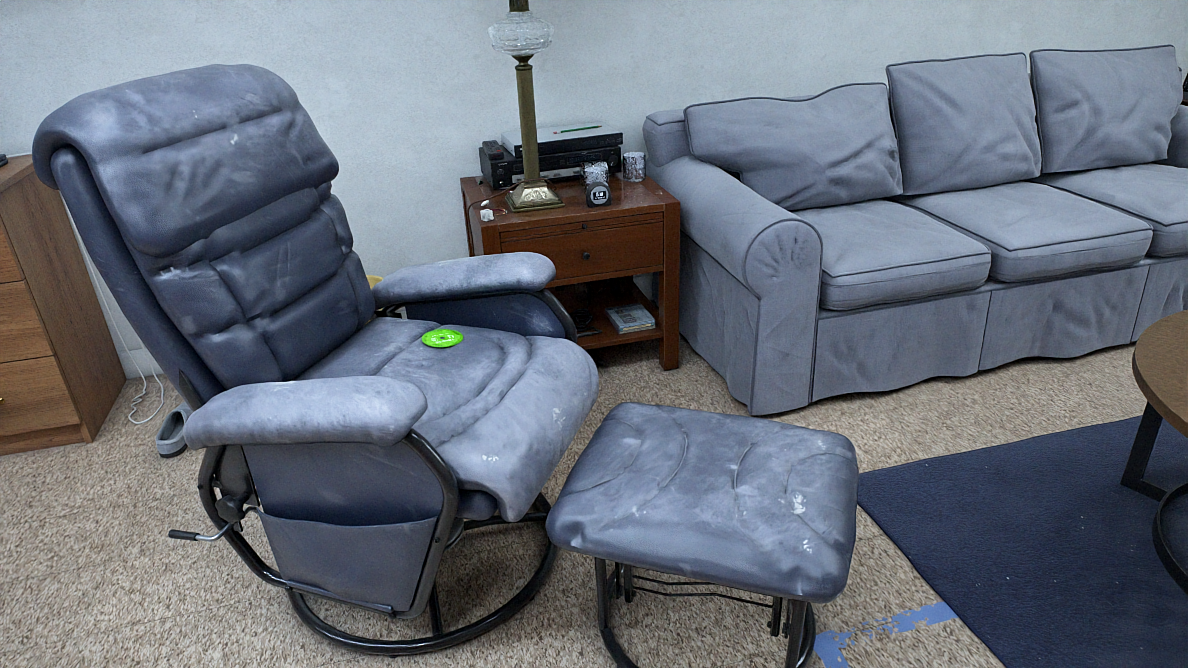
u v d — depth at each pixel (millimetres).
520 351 1623
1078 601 1597
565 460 2120
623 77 2640
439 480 1272
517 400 1461
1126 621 1547
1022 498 1887
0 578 1811
